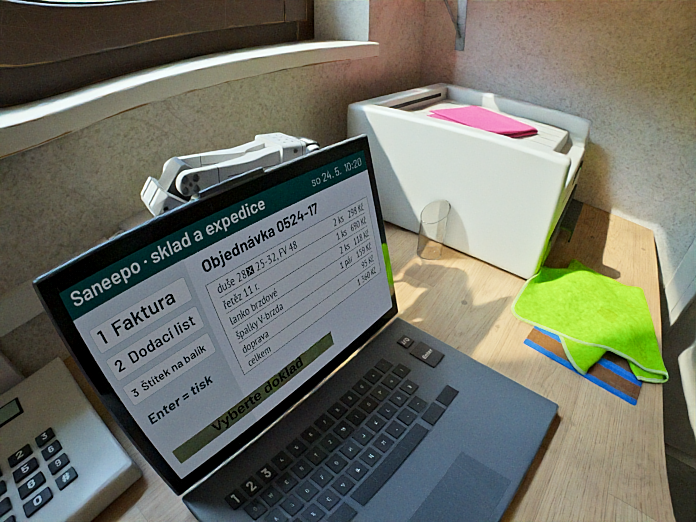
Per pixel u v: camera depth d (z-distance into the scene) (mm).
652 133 616
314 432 337
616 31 573
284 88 570
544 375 403
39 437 282
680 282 689
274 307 320
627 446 312
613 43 586
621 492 276
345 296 385
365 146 374
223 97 486
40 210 332
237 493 281
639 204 699
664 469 290
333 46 580
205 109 471
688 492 861
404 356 416
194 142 478
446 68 852
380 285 425
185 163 310
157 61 502
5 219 301
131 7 412
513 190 491
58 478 254
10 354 342
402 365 403
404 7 733
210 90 464
